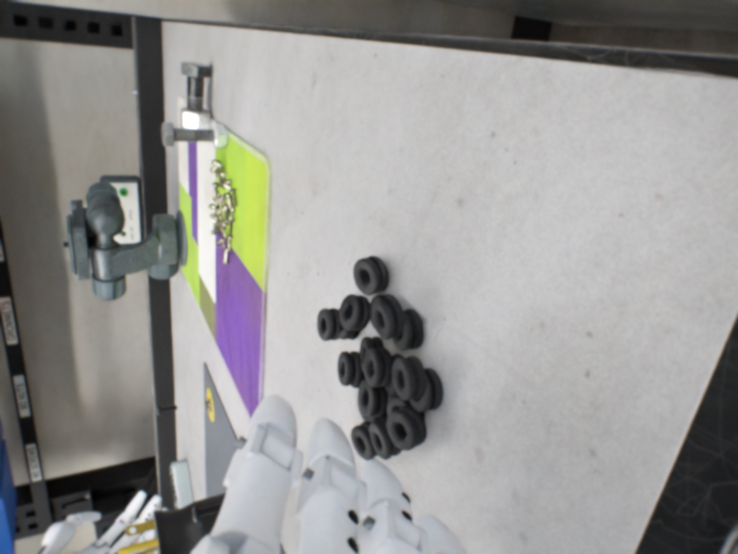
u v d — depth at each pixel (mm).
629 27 904
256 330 385
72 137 803
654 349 114
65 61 761
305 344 305
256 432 132
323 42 247
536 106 137
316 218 274
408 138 192
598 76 120
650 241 113
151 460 976
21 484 986
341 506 129
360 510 134
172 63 613
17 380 757
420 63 181
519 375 152
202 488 702
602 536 131
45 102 770
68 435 990
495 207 155
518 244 148
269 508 112
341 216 247
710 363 104
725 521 105
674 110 106
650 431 117
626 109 115
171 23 597
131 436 1050
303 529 125
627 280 119
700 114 101
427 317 191
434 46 174
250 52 347
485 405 167
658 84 108
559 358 138
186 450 809
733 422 101
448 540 152
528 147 141
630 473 122
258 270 366
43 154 794
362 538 142
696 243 104
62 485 900
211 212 484
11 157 777
